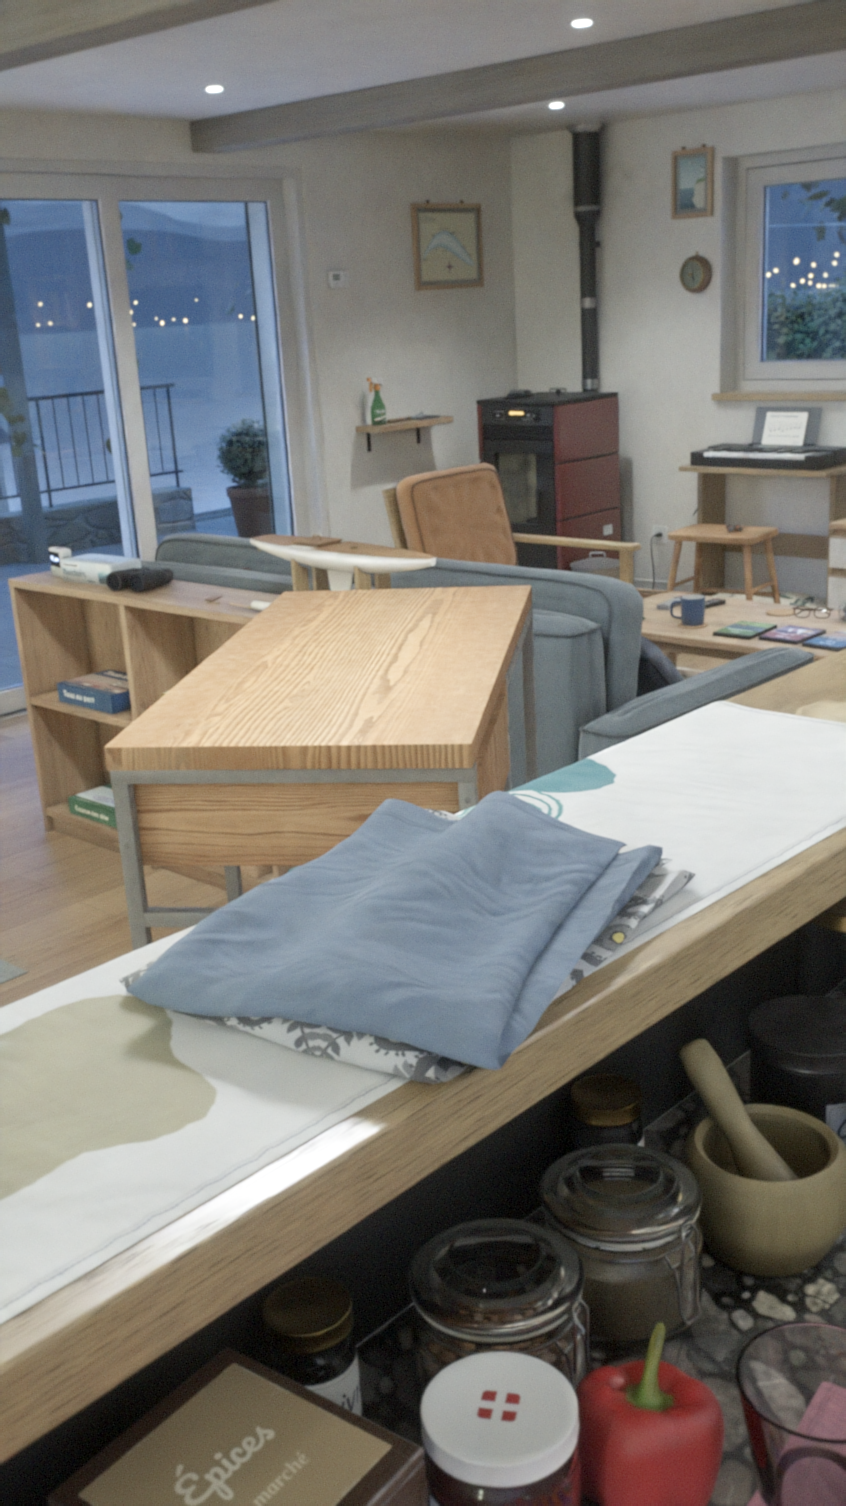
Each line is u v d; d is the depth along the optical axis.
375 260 6.973
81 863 4.314
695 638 4.761
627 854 0.945
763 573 7.162
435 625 2.573
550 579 3.538
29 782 5.092
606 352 7.446
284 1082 0.728
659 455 7.390
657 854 0.935
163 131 6.000
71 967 3.632
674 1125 1.165
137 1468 0.723
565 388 7.233
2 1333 0.562
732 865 0.963
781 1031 1.077
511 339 7.781
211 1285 0.616
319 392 6.865
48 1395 0.562
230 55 4.531
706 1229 0.980
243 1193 0.641
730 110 6.664
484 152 7.392
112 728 4.600
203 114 5.889
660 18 4.329
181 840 2.039
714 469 6.773
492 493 5.875
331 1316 0.837
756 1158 0.997
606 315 7.389
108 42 3.503
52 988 0.840
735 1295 0.968
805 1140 1.032
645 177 7.041
